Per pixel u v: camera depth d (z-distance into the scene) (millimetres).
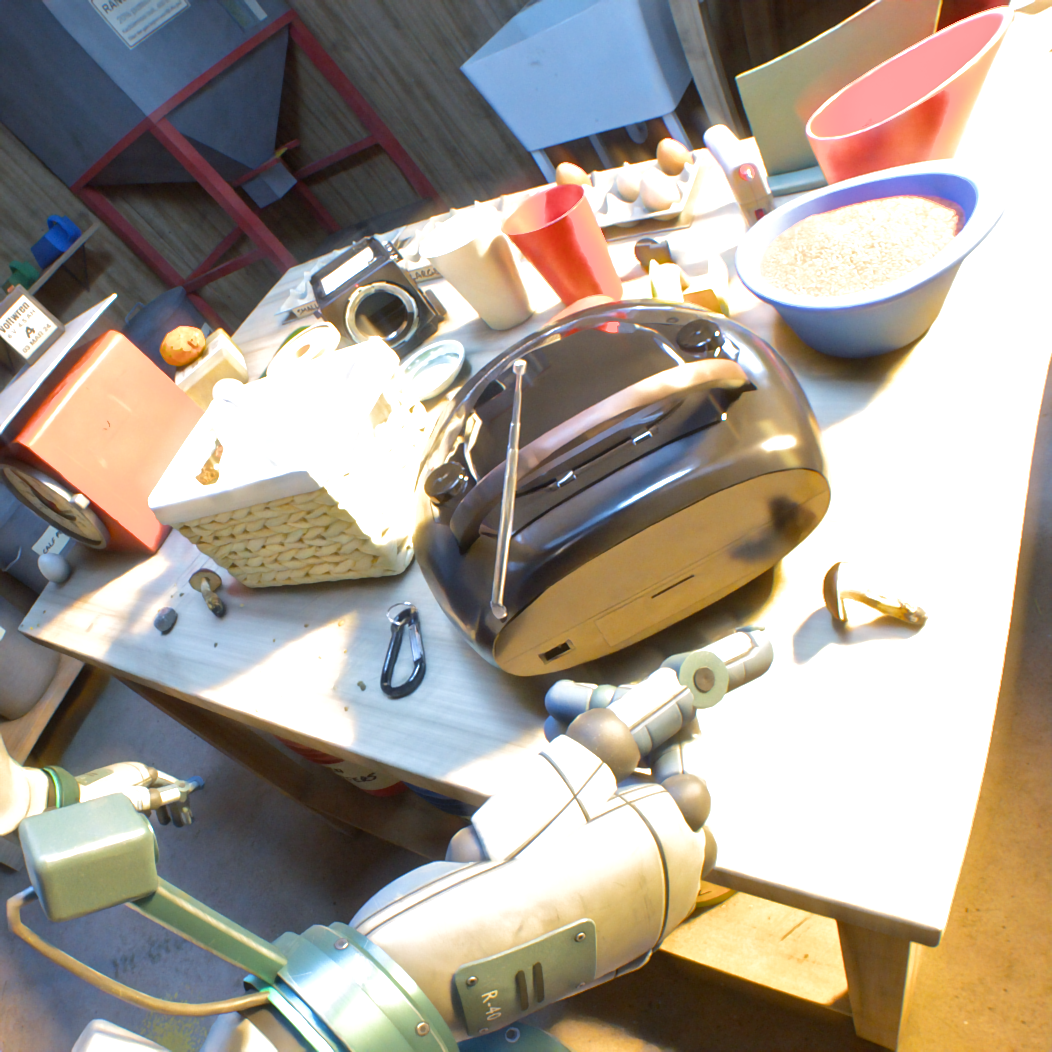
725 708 413
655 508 385
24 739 2416
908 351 440
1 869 2556
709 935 911
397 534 652
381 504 634
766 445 364
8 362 2604
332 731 610
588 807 196
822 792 347
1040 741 873
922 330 428
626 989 1123
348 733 598
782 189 619
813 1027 887
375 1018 170
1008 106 505
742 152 521
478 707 532
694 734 216
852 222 450
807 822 345
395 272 817
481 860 200
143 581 988
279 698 675
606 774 199
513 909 187
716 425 382
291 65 2607
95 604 1048
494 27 2079
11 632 2414
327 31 2378
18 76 2061
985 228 366
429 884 197
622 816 193
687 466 380
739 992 1000
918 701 332
